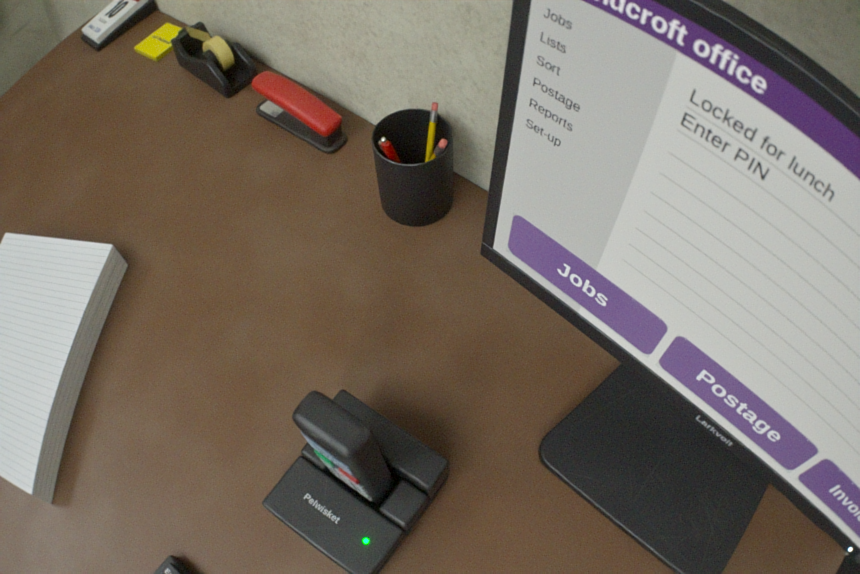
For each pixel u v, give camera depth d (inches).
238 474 19.83
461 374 21.76
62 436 20.01
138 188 27.05
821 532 17.47
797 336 11.59
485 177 25.84
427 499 17.90
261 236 25.23
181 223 25.76
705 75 9.72
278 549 18.44
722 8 8.74
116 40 34.80
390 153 21.71
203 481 19.65
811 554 17.05
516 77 13.33
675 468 19.04
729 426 15.30
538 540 18.51
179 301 23.60
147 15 35.92
